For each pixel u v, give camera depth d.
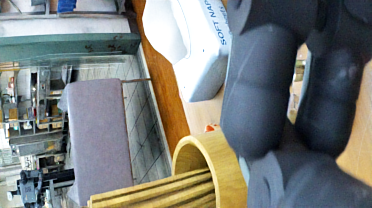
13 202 8.392
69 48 2.126
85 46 2.189
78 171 1.839
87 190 1.850
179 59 0.389
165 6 0.430
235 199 0.267
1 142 6.503
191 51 0.393
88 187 1.856
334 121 0.061
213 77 0.391
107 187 1.927
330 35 0.058
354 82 0.059
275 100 0.056
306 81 0.068
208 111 0.469
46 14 2.024
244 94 0.057
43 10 2.079
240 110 0.058
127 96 2.796
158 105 2.221
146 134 2.457
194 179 0.284
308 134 0.066
